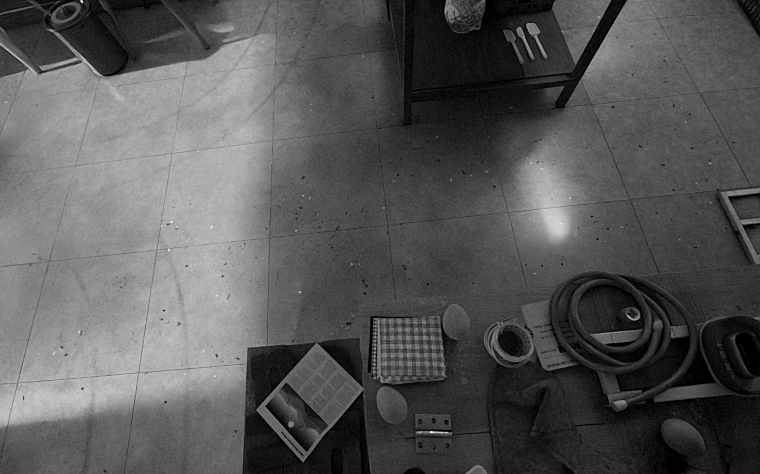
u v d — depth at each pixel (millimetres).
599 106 1960
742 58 2012
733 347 718
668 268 1605
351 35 2311
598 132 1898
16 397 1614
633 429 725
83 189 2021
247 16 2461
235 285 1735
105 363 1642
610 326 803
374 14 2369
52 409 1583
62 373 1640
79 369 1640
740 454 693
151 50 2411
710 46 2060
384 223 1796
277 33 2373
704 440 708
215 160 2022
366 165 1931
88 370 1636
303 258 1760
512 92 2040
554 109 1974
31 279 1833
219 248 1815
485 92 1830
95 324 1716
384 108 2066
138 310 1725
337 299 1671
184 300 1726
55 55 2475
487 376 785
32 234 1935
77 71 2393
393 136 1988
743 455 692
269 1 2503
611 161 1828
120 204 1962
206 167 2009
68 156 2121
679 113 1904
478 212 1776
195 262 1797
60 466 1493
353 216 1823
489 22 1968
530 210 1762
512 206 1777
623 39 2127
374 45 2261
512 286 1630
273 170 1965
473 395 773
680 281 827
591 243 1676
